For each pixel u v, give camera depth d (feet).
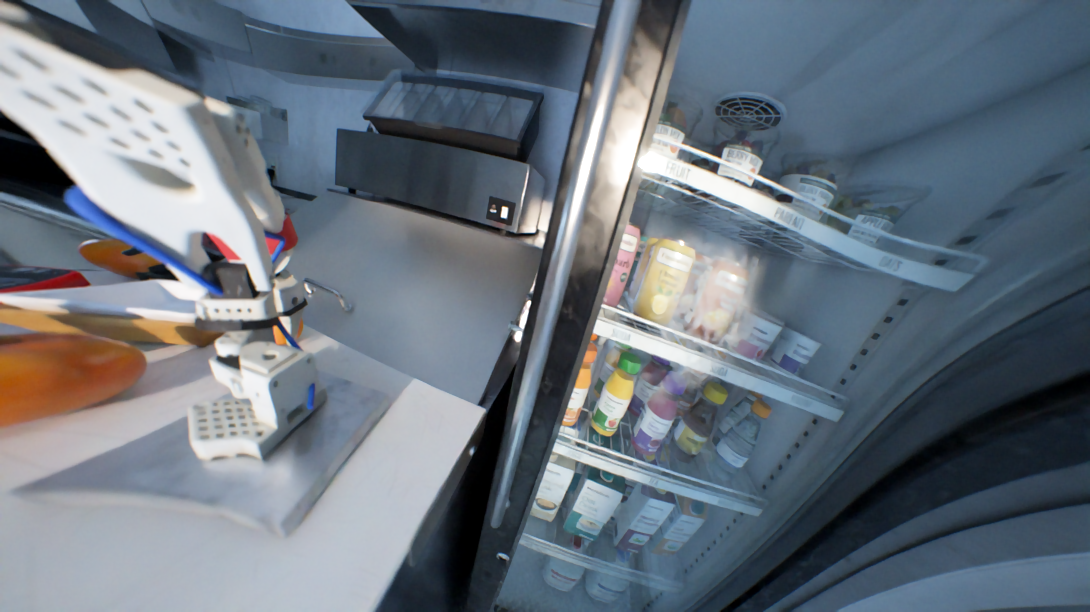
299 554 0.486
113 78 0.336
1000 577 0.863
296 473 0.582
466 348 1.319
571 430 2.103
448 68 2.350
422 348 1.282
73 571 0.410
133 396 0.650
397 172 1.967
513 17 1.427
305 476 0.586
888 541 1.035
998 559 0.848
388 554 0.558
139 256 1.042
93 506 0.468
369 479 0.706
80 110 0.345
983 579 0.880
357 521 0.596
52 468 0.507
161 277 1.011
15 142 2.626
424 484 0.754
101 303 0.729
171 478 0.478
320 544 0.518
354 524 0.587
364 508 0.631
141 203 0.417
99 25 2.371
